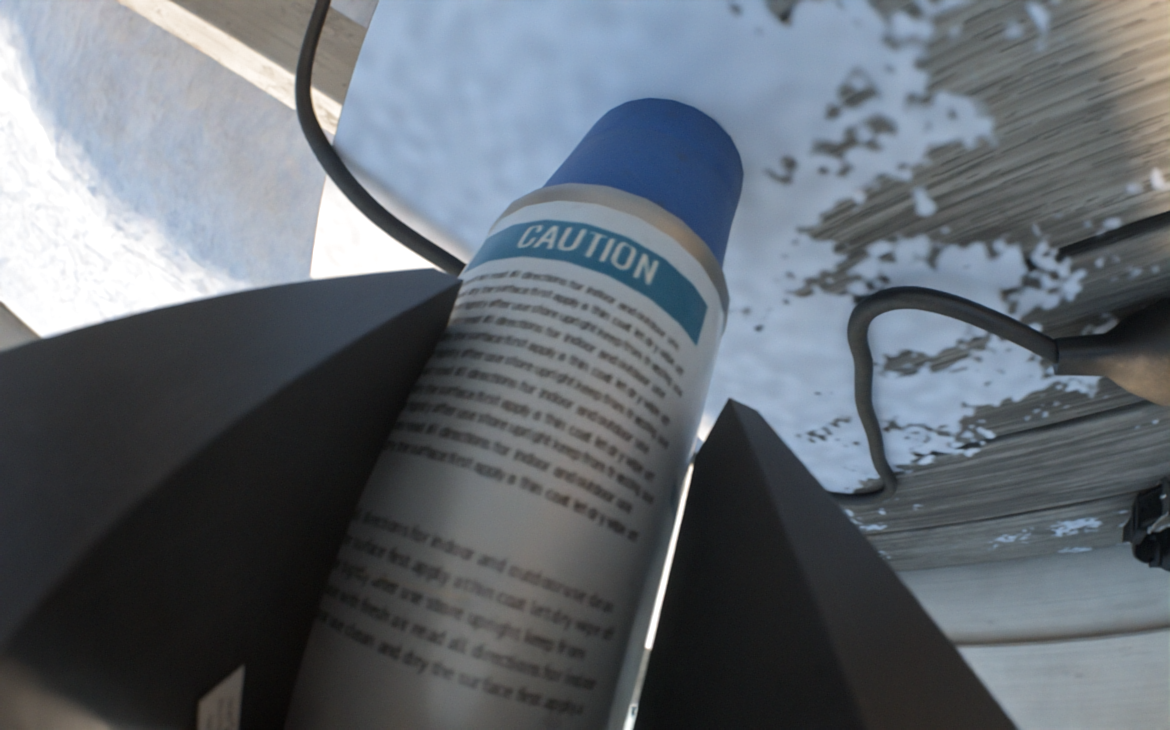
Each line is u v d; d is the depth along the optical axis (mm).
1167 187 80
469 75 103
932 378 174
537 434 57
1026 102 80
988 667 307
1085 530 253
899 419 202
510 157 127
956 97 86
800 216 129
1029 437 190
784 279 151
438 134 121
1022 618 312
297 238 505
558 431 59
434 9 84
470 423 56
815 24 81
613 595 59
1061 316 130
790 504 52
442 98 109
